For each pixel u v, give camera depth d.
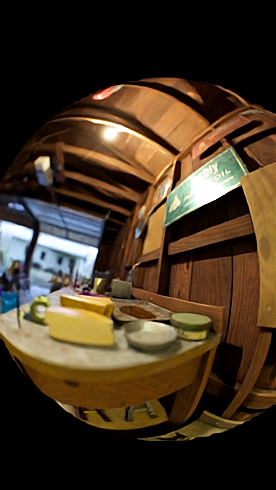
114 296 0.740
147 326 0.292
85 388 0.087
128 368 0.128
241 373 0.228
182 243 0.663
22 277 1.411
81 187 2.355
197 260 0.593
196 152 0.686
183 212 0.646
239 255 0.403
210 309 0.341
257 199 0.274
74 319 0.148
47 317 0.119
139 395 0.138
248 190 0.304
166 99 0.428
